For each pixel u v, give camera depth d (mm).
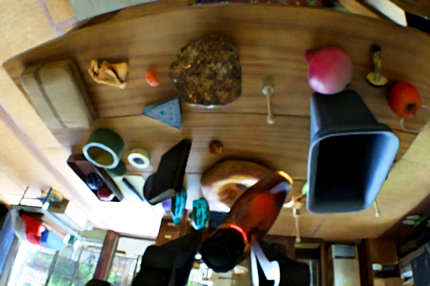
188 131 482
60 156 1826
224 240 165
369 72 278
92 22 511
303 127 414
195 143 511
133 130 501
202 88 329
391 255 2052
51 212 2539
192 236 172
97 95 421
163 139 515
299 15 239
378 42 231
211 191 580
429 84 247
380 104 319
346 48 259
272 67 321
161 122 470
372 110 335
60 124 458
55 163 1936
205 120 448
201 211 683
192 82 329
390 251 2077
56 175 2130
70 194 2463
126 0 268
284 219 2172
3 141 1717
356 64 275
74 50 330
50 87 362
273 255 147
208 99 336
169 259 124
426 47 202
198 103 344
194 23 279
